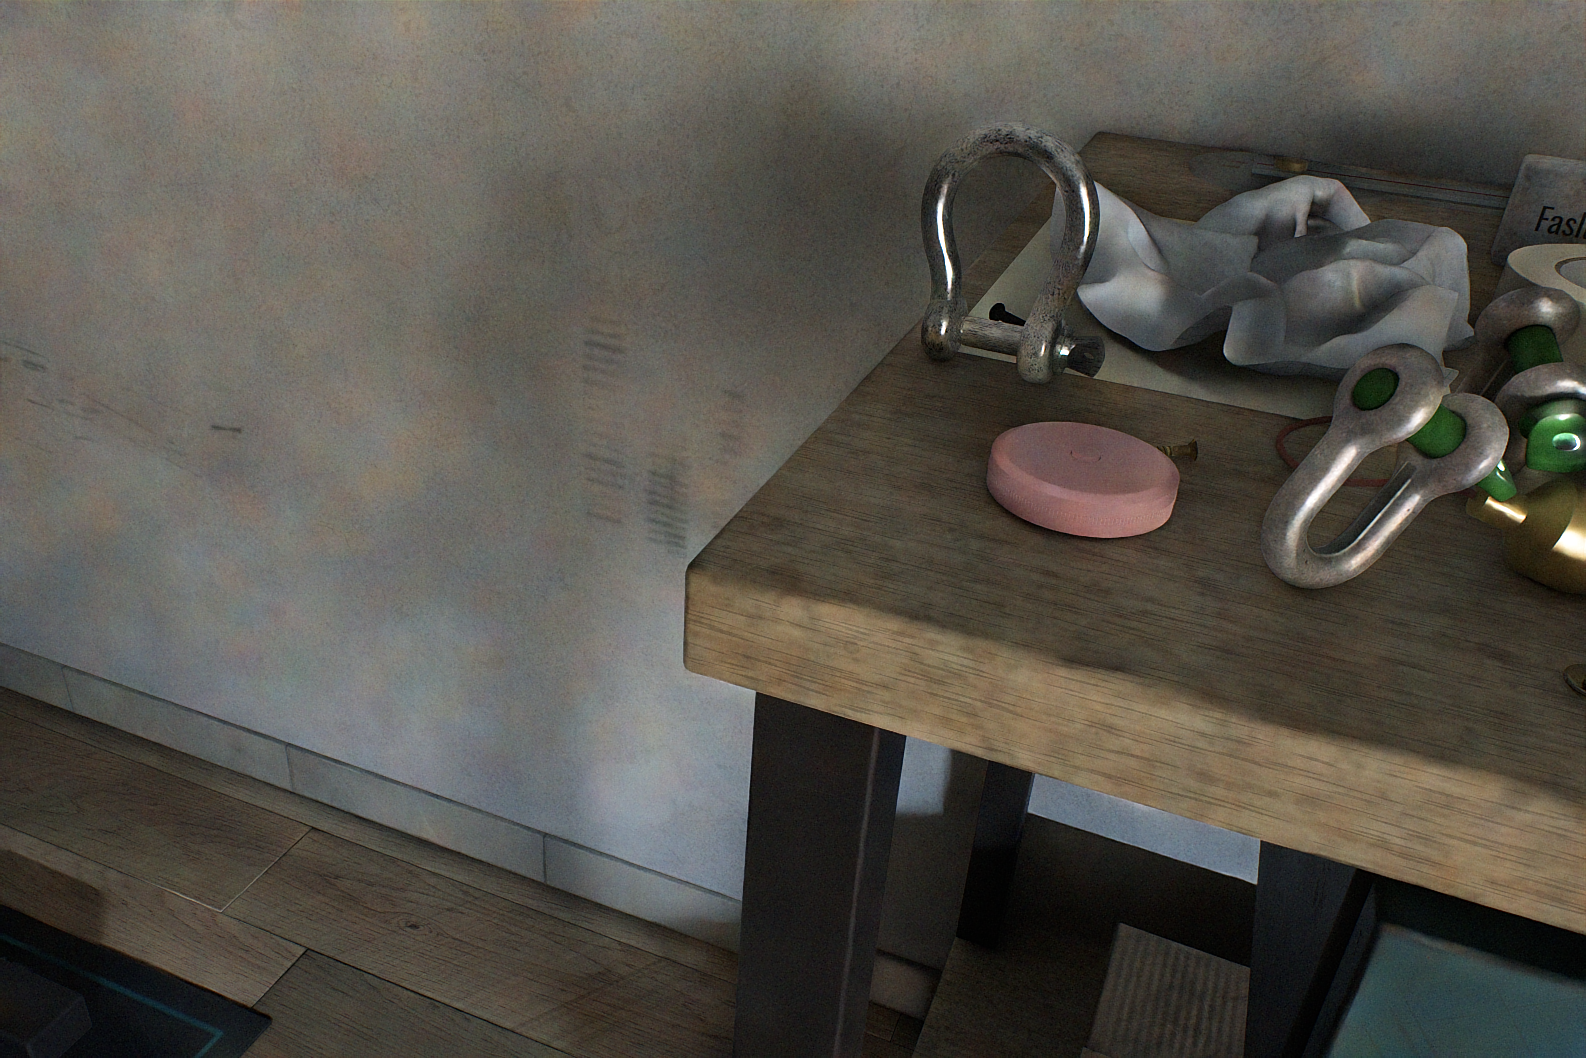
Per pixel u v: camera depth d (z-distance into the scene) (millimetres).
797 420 980
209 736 1457
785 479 334
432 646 1255
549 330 1030
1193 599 293
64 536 1403
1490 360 337
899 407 382
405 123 993
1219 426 385
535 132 953
